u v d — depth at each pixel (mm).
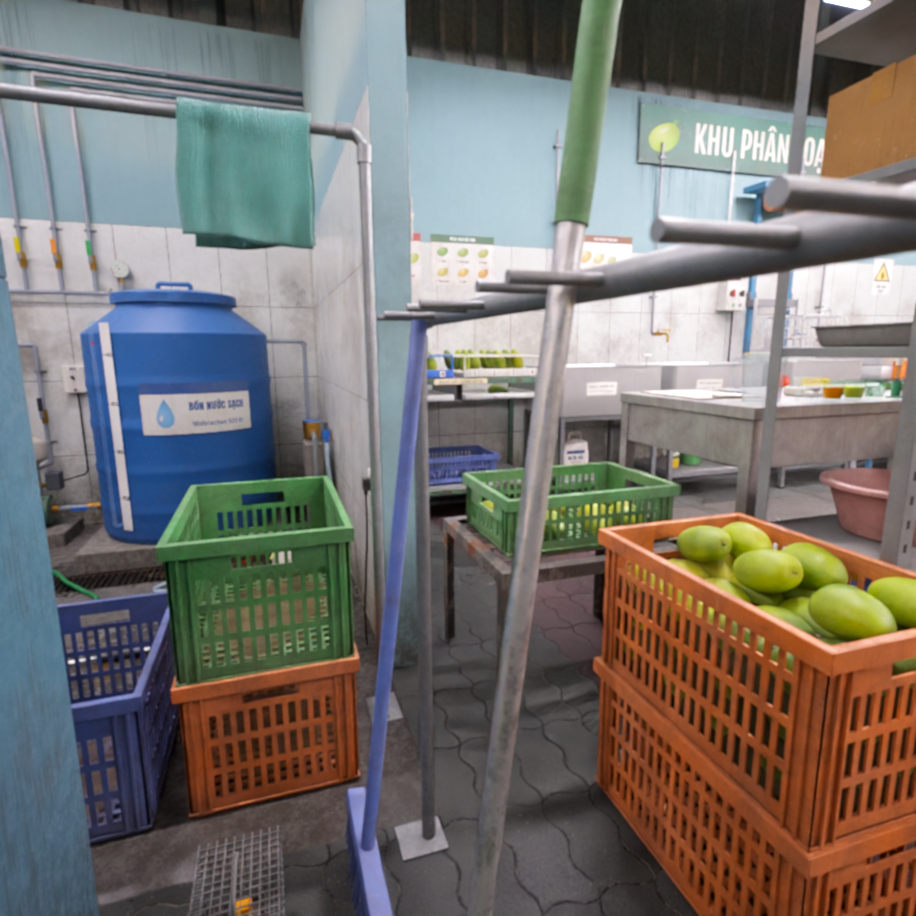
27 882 666
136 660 1784
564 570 1432
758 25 4010
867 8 1161
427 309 673
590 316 3947
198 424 2514
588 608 2140
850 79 4342
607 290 409
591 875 1061
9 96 1064
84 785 1252
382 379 1576
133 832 1148
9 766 639
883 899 835
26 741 682
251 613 1138
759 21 4007
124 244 3027
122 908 1009
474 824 1174
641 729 1102
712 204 4093
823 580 969
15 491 695
